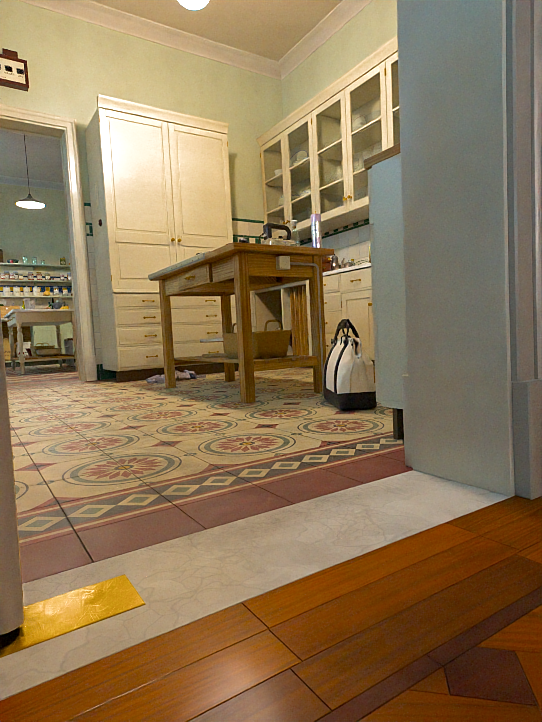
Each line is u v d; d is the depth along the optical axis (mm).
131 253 4148
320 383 2740
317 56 5020
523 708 446
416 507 940
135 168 4155
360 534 829
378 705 456
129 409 2481
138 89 4696
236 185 5293
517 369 954
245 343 2469
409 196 1133
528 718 435
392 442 1477
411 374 1166
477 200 988
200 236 4499
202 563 753
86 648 563
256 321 5387
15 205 8773
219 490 1102
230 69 5229
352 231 4748
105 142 4015
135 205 4160
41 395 3408
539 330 970
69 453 1557
